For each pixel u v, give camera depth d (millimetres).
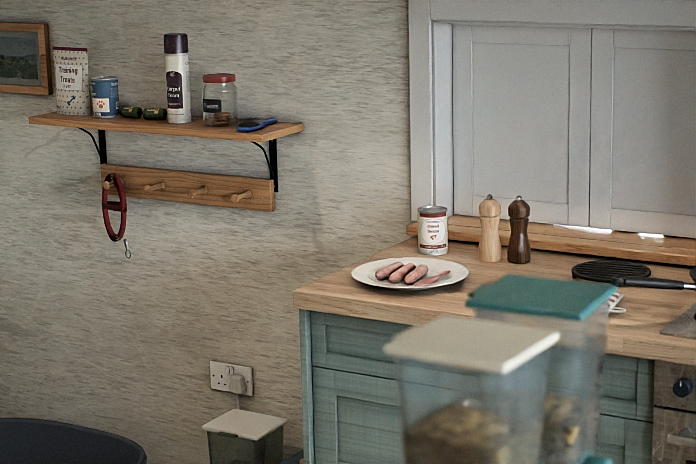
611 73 3612
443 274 3393
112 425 4567
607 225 3699
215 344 4294
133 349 4459
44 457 4619
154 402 4460
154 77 4206
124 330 4461
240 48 4036
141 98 4245
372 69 3840
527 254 3539
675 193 3595
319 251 4042
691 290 3278
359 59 3853
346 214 3972
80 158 4409
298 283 4099
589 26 3516
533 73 3719
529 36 3701
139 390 4480
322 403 3419
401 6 3759
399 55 3791
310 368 3411
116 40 4248
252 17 3995
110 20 4244
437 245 3635
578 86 3662
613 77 3614
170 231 4292
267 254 4133
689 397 2936
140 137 4277
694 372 2920
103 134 4340
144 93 4236
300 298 3342
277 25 3960
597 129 3660
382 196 3904
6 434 4636
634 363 3001
